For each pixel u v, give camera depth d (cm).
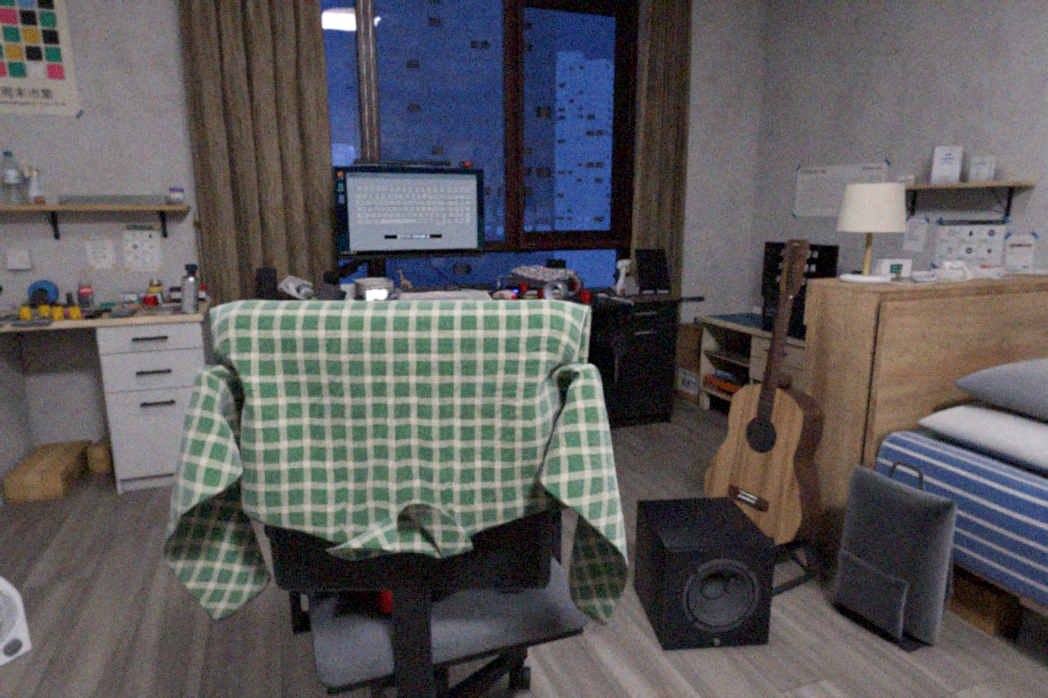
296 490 89.3
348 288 312.6
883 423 201.3
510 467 89.1
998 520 166.4
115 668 168.2
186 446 85.3
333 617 111.1
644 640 178.5
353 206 300.3
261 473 87.9
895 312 194.0
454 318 87.6
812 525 200.1
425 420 88.9
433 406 88.6
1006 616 180.2
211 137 297.4
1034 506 159.6
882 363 196.3
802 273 200.4
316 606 115.0
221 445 85.4
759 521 208.5
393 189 305.0
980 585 181.9
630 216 397.1
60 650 175.1
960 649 174.5
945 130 296.0
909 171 314.0
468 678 145.9
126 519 249.6
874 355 201.2
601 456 85.9
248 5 292.0
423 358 87.4
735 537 174.8
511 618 111.6
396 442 89.1
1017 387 178.3
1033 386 175.9
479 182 318.4
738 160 406.6
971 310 205.2
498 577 100.3
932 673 165.5
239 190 306.3
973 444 183.4
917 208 311.5
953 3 288.4
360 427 89.2
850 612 188.7
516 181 368.1
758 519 208.9
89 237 295.7
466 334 87.2
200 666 168.8
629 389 344.8
